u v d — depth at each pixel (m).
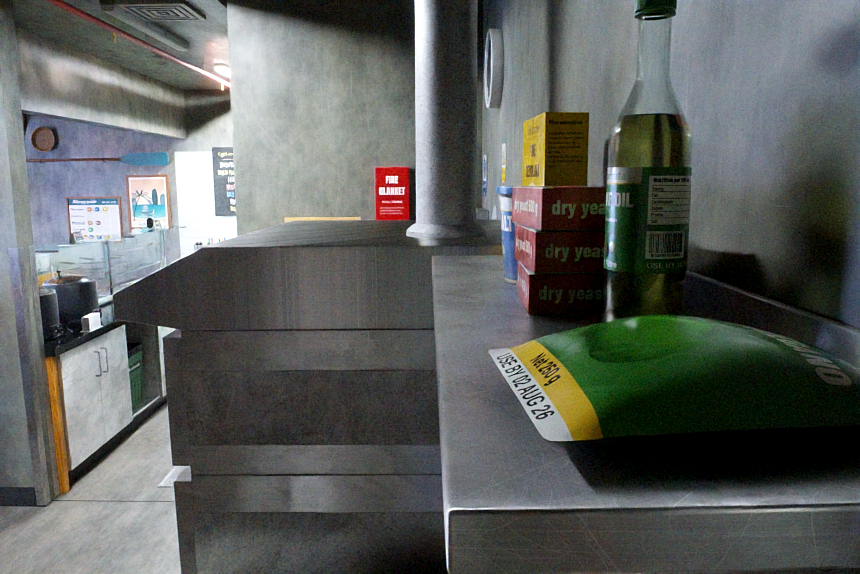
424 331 1.385
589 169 1.145
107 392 4.324
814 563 0.265
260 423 1.416
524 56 1.894
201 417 1.413
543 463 0.304
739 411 0.312
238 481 1.437
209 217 7.602
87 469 4.170
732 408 0.312
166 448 4.512
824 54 0.459
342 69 3.310
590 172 1.138
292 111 3.341
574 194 0.616
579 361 0.360
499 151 2.571
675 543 0.263
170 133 6.984
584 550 0.263
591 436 0.300
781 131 0.519
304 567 1.470
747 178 0.576
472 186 1.564
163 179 7.518
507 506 0.264
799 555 0.264
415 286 1.370
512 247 0.825
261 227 3.434
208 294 1.371
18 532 3.398
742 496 0.270
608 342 0.371
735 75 0.596
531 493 0.275
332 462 1.430
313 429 1.418
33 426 3.600
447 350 0.510
